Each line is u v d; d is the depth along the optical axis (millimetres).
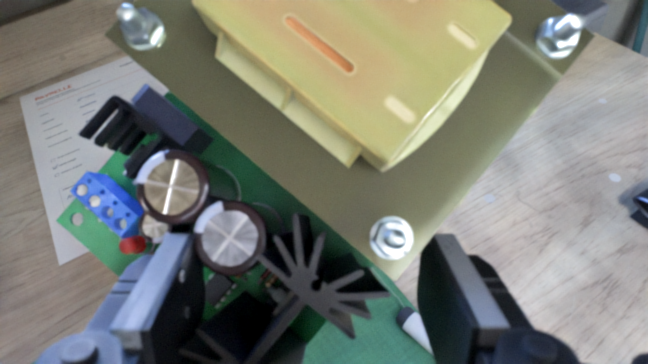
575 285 360
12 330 374
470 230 401
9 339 369
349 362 334
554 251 381
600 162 438
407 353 335
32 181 485
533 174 436
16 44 560
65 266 411
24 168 499
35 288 399
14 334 372
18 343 366
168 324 87
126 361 75
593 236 387
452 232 401
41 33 568
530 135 469
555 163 442
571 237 388
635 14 1511
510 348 71
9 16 558
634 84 507
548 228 396
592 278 362
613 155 443
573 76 524
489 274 100
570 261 374
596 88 507
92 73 607
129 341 77
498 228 400
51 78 609
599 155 444
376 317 355
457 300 85
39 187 479
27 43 566
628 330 333
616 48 551
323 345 344
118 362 68
